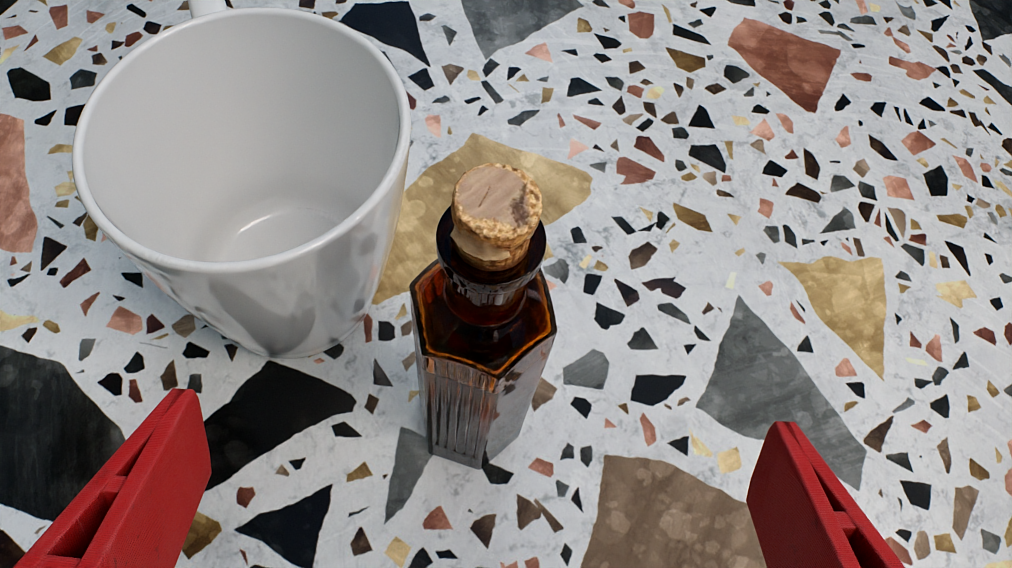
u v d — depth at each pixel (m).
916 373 0.300
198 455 0.127
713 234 0.322
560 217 0.320
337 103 0.254
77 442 0.258
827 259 0.322
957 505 0.275
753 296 0.310
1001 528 0.271
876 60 0.384
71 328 0.278
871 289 0.317
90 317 0.281
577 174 0.331
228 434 0.265
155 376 0.273
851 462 0.280
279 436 0.267
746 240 0.323
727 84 0.365
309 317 0.230
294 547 0.249
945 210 0.341
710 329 0.301
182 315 0.285
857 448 0.282
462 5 0.375
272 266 0.189
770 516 0.127
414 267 0.303
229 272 0.187
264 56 0.243
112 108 0.216
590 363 0.290
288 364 0.279
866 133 0.359
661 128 0.348
